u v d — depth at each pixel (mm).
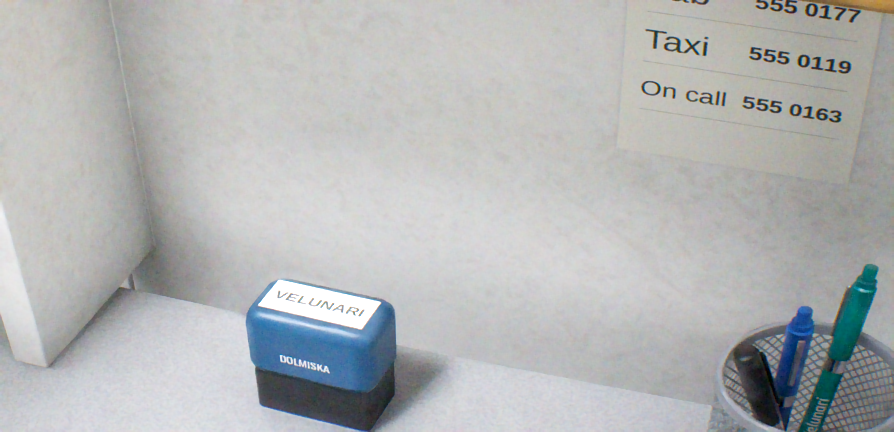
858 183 648
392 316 701
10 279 745
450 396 744
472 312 802
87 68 753
